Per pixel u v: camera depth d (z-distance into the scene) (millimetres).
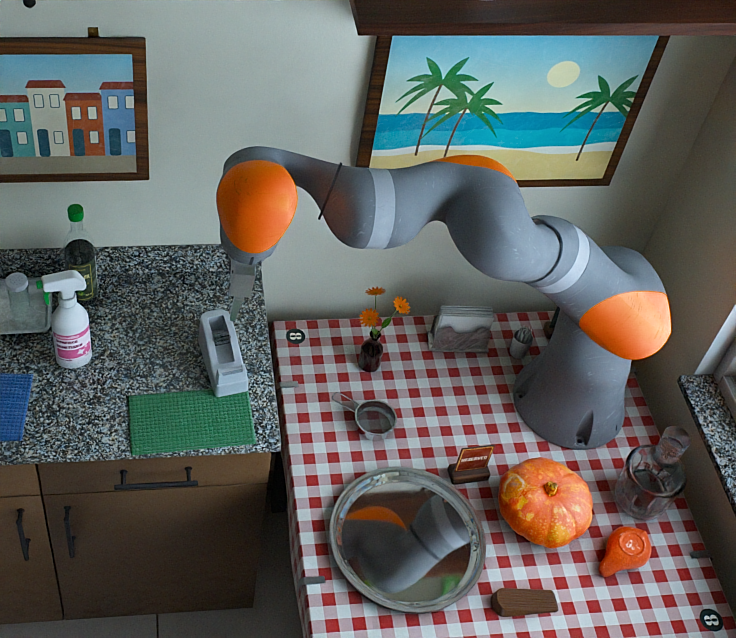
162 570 2410
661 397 2388
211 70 1953
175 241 2277
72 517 2196
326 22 1901
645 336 1940
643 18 1642
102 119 1985
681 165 2265
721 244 2120
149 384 2108
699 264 2208
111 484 2117
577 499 2032
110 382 2105
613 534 2053
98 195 2155
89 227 2220
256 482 2168
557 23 1616
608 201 2325
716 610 1997
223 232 1739
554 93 2052
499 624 1947
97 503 2165
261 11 1869
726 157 2094
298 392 2276
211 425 2049
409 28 1594
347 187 1706
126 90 1941
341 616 1936
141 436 2021
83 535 2256
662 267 2369
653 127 2174
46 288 1946
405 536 2056
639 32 1645
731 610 2114
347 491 2092
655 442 2252
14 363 2120
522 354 2369
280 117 2053
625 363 2140
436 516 2091
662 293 1984
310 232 2300
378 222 1701
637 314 1922
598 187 2289
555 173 2214
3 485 2079
